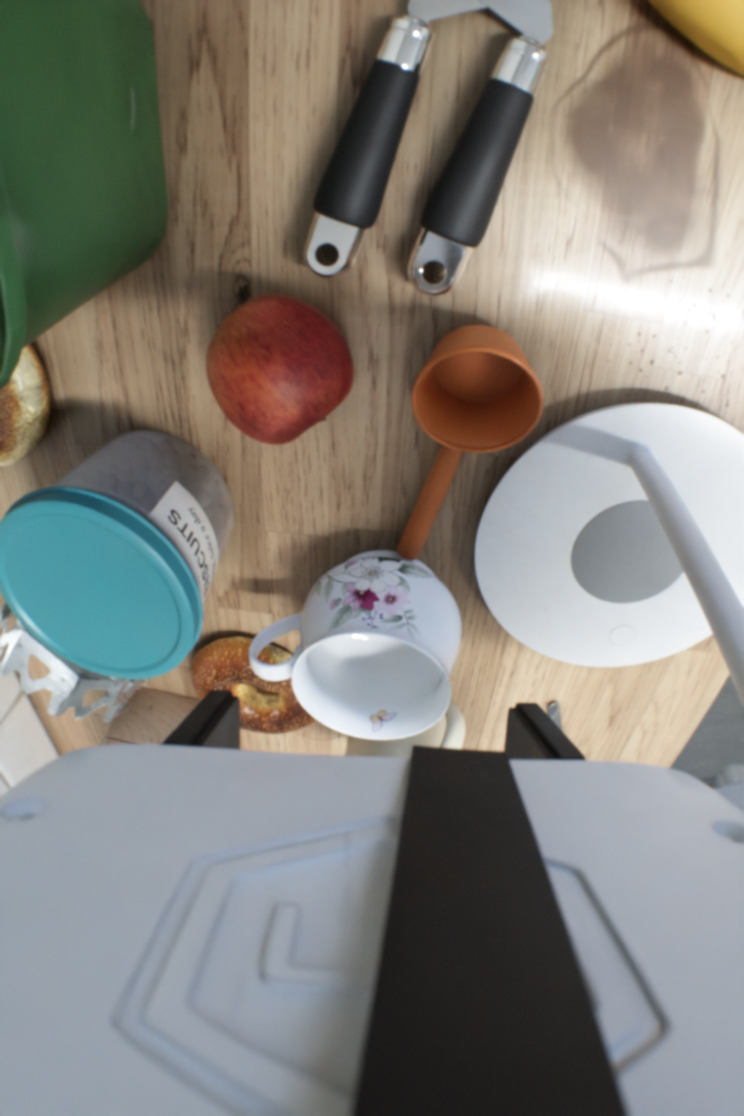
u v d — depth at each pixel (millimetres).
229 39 207
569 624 369
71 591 290
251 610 417
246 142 237
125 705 433
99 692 506
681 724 444
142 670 319
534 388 260
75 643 315
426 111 222
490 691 441
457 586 383
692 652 395
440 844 51
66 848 51
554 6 186
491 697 445
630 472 302
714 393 284
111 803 61
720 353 270
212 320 294
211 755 77
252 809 62
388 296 278
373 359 299
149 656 313
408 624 314
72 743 571
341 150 217
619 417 285
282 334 241
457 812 59
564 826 61
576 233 247
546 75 206
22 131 136
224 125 232
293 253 269
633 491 308
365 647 403
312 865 53
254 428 262
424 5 185
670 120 208
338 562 382
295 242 265
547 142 224
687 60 190
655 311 264
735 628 179
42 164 150
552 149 226
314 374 248
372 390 309
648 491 264
